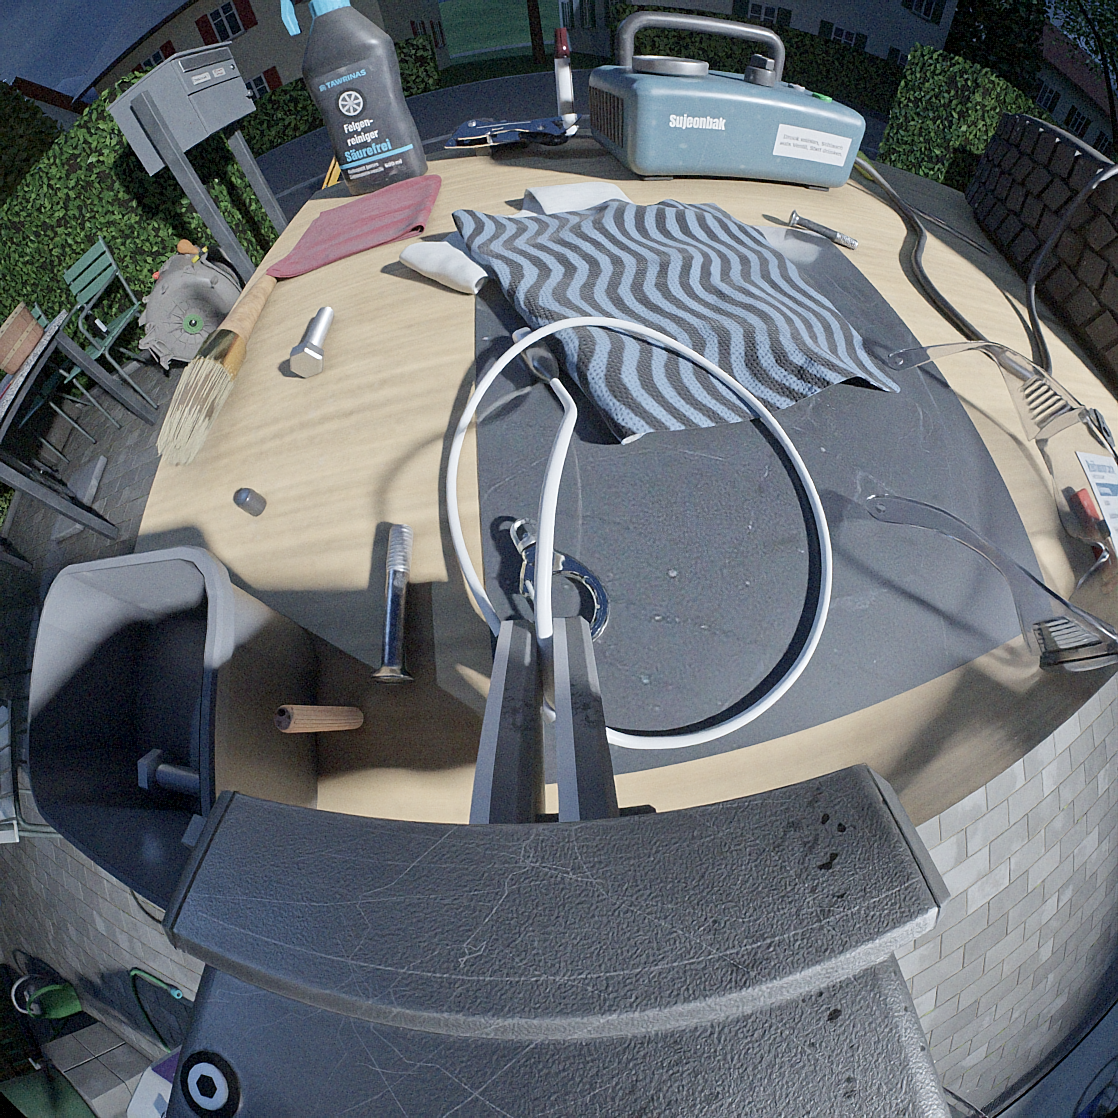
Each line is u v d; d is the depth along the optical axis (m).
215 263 1.163
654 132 0.213
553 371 0.160
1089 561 0.117
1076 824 0.463
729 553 0.138
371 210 0.278
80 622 0.102
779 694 0.115
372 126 0.241
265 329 0.223
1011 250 0.224
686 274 0.194
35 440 1.231
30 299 0.856
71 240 0.790
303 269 0.245
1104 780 0.480
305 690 0.119
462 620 0.136
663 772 0.113
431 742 0.121
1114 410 0.157
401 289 0.217
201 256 1.052
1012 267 0.241
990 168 0.203
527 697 0.075
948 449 0.149
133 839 0.068
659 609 0.133
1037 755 0.603
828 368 0.151
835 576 0.131
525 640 0.092
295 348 0.177
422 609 0.139
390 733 0.123
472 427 0.167
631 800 0.111
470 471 0.159
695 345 0.174
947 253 0.233
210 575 0.083
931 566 0.129
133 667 0.128
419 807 0.113
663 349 0.171
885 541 0.135
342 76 0.184
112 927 0.492
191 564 0.088
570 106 0.299
